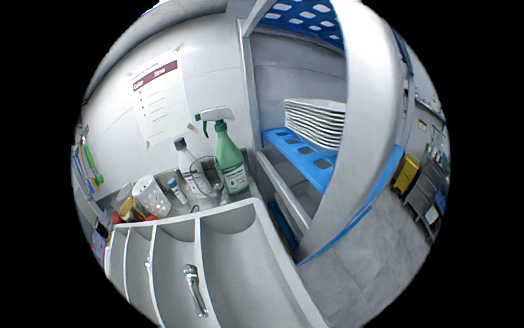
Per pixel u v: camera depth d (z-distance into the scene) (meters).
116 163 0.234
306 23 0.161
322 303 0.371
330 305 0.322
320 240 0.128
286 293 0.117
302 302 0.071
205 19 0.129
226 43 0.216
